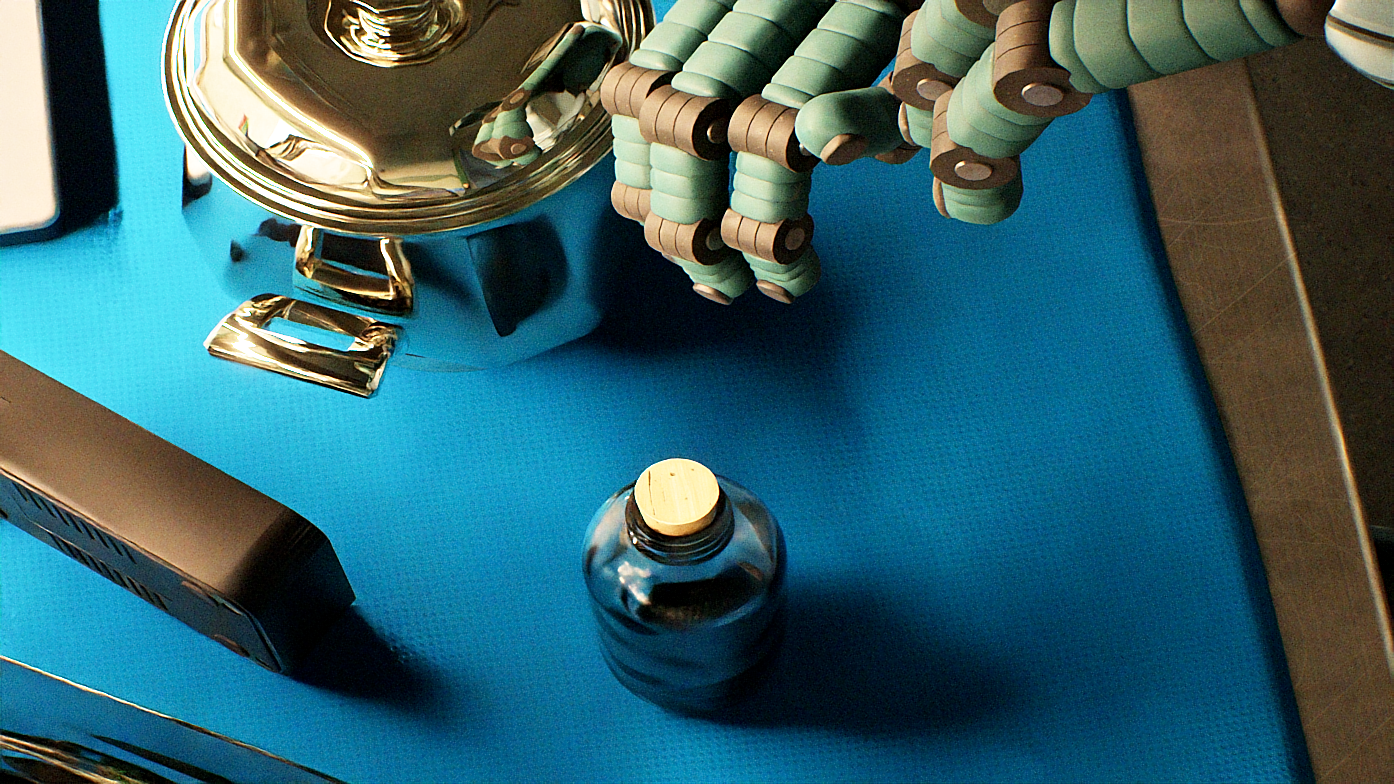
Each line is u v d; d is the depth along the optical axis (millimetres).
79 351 703
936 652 651
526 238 614
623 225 637
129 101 732
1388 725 634
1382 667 640
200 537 616
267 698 661
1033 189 698
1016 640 650
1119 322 681
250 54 598
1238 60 709
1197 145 699
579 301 639
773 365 684
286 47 596
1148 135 702
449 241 608
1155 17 371
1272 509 658
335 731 656
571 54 596
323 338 698
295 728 657
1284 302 680
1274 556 653
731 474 672
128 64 736
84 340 704
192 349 700
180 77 614
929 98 418
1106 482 664
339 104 590
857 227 698
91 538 638
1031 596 654
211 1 610
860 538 664
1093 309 683
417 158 589
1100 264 688
